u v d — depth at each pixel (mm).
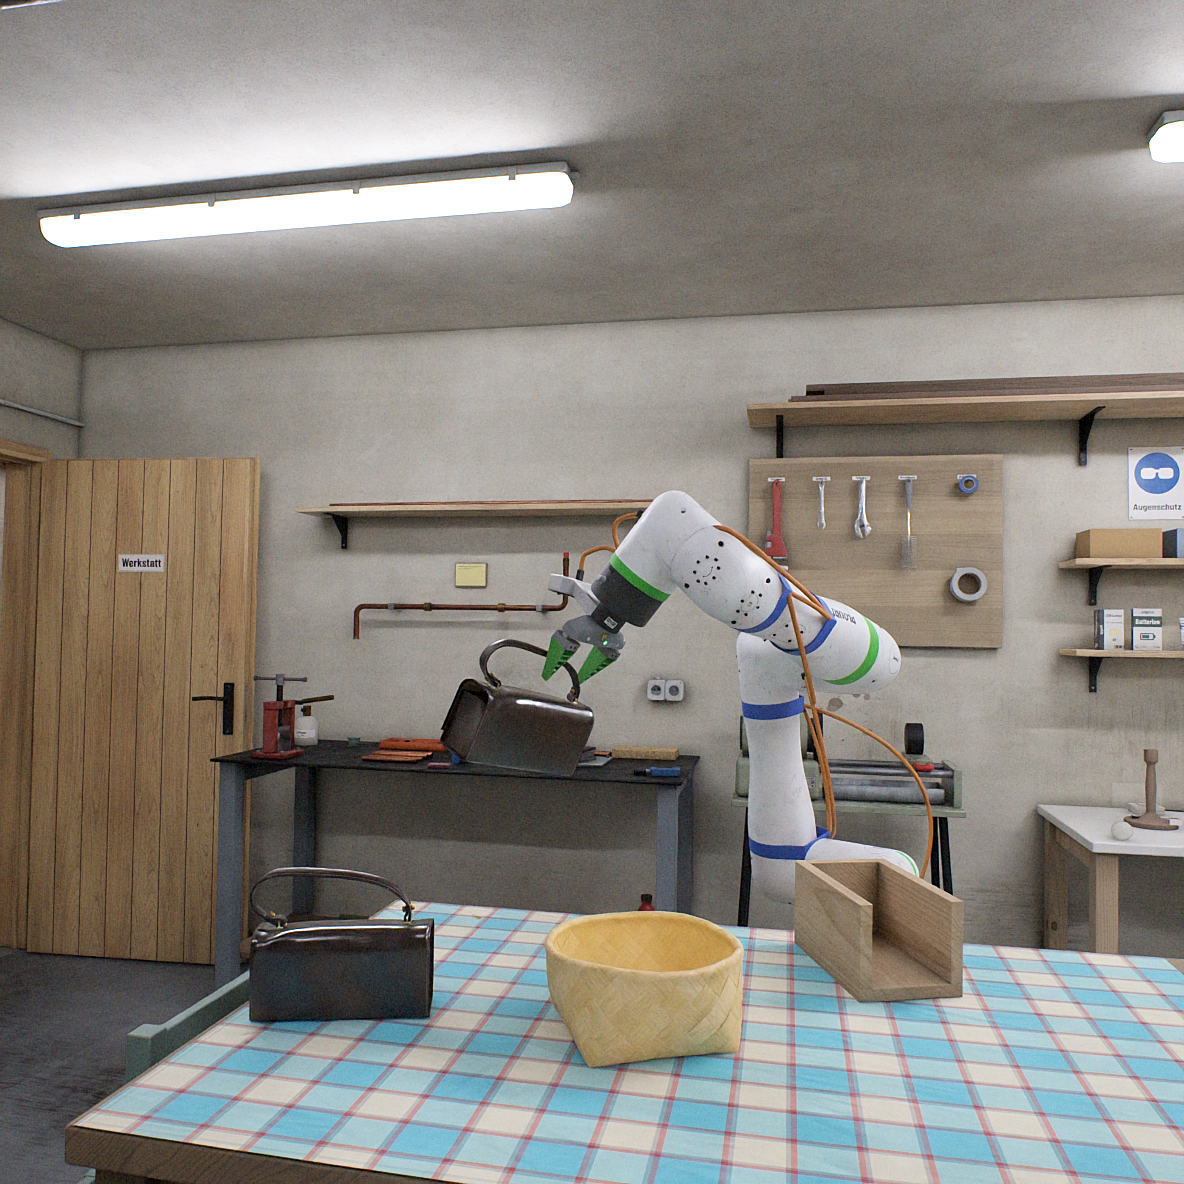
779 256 2938
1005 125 2151
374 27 1834
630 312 3485
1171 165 2316
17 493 3857
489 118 2162
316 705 3793
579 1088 998
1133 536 3032
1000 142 2227
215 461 3699
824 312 3440
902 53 1890
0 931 3801
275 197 2510
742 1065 1056
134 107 2130
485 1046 1095
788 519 3401
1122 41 1834
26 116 2171
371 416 3788
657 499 1339
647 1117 940
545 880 3577
